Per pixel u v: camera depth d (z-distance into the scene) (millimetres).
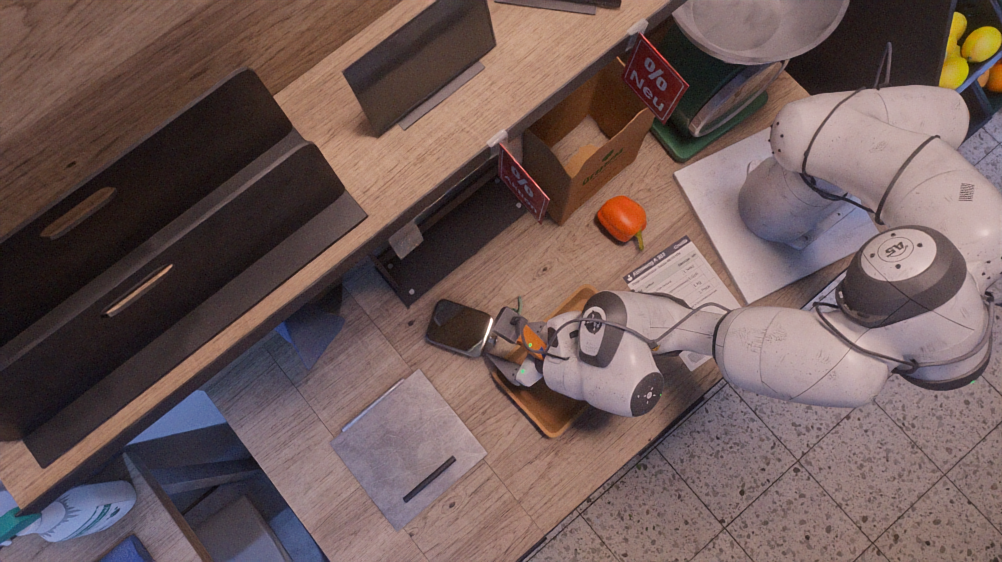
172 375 659
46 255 599
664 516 2078
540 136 1225
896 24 1160
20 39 479
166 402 648
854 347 743
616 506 2085
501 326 1057
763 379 814
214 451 1740
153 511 1250
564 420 1239
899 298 702
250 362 1281
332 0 661
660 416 1254
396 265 1310
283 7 624
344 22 700
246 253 648
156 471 1367
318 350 976
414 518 1223
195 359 661
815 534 2065
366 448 1244
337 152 702
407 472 1235
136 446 1330
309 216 676
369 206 690
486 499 1228
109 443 635
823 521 2072
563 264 1313
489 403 1262
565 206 1214
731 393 2149
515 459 1242
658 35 1406
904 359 772
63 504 1093
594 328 1004
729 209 1313
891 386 2149
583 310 1028
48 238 586
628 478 2101
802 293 1297
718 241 1301
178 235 551
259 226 623
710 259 1312
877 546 2057
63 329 542
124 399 651
